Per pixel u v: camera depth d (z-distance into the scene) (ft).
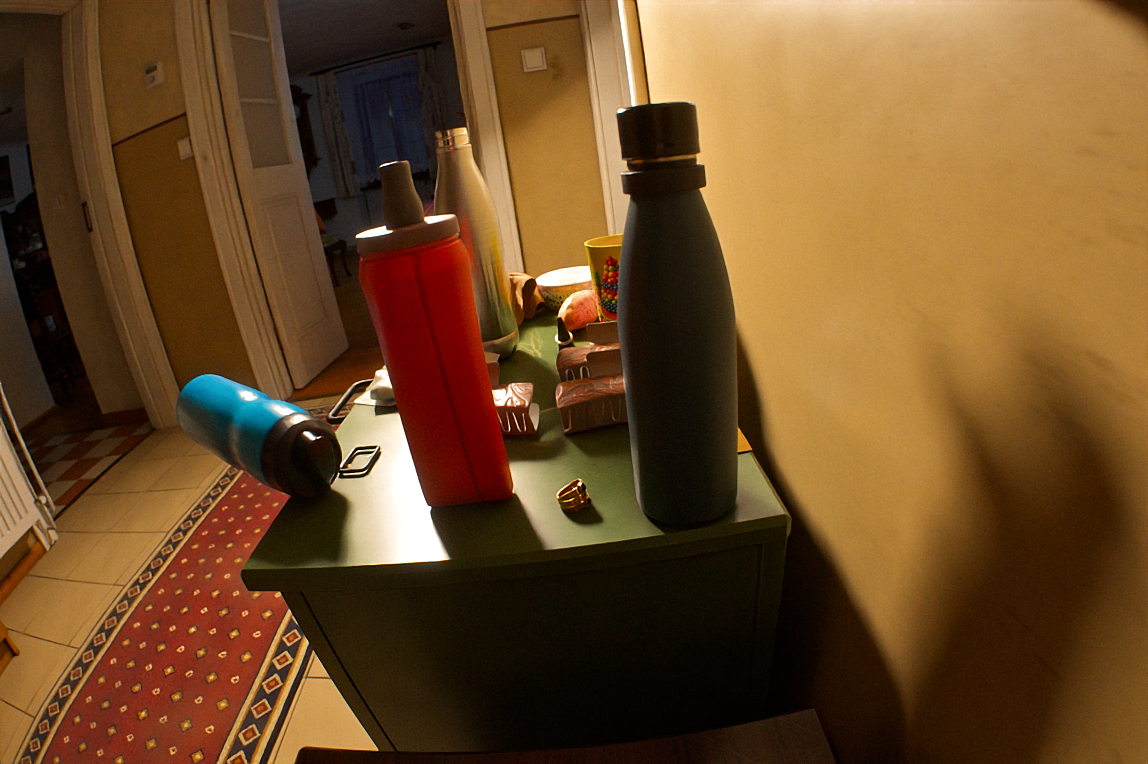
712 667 1.354
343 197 20.802
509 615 1.248
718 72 1.622
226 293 6.717
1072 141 0.416
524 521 1.263
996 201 0.576
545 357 2.243
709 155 1.934
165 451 6.277
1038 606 0.541
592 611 1.249
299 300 7.804
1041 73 0.430
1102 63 0.331
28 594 3.507
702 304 0.971
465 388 1.175
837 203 1.039
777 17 1.095
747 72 1.372
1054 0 0.360
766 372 1.690
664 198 0.939
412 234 1.019
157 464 5.933
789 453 1.560
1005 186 0.552
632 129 0.906
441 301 1.081
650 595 1.234
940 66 0.613
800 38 1.016
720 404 1.053
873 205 0.899
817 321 1.244
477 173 2.010
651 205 0.949
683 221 0.942
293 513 1.395
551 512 1.283
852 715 1.158
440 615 1.246
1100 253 0.414
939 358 0.771
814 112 1.047
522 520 1.268
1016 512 0.601
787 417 1.545
